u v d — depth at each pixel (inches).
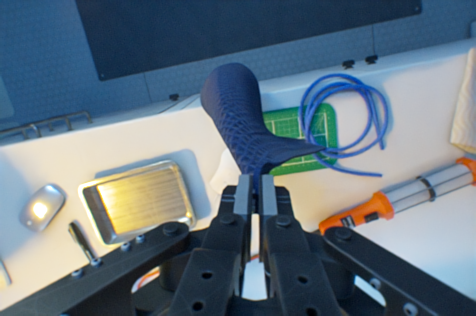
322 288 2.64
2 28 52.67
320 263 2.93
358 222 22.70
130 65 53.95
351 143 22.67
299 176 23.54
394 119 22.29
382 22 51.81
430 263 25.48
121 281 3.10
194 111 22.29
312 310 2.46
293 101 22.02
